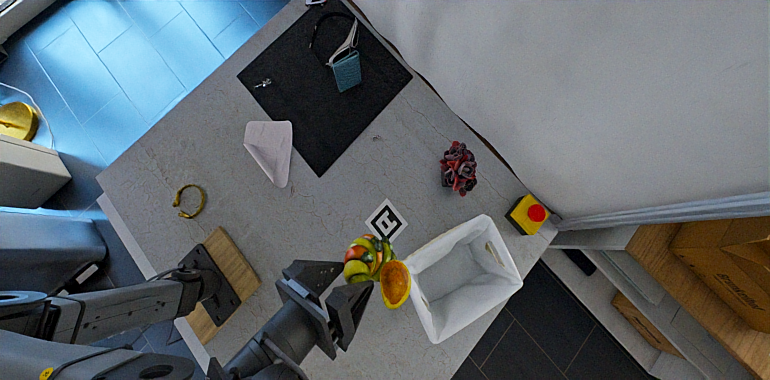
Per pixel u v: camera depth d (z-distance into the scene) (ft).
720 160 1.099
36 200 4.596
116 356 0.732
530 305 4.378
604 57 1.214
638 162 1.374
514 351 4.245
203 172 2.348
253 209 2.281
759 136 0.962
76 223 4.370
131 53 5.349
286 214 2.271
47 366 0.656
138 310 1.350
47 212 4.729
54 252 3.835
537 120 1.769
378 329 2.089
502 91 1.822
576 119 1.528
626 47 1.124
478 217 1.798
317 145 2.377
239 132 2.420
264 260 2.198
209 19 5.496
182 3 5.576
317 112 2.440
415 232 2.235
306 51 2.565
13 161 4.084
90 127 5.041
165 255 2.210
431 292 2.077
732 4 0.838
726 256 2.180
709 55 0.942
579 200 1.912
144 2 5.585
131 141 4.982
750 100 0.924
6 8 5.172
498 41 1.568
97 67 5.291
